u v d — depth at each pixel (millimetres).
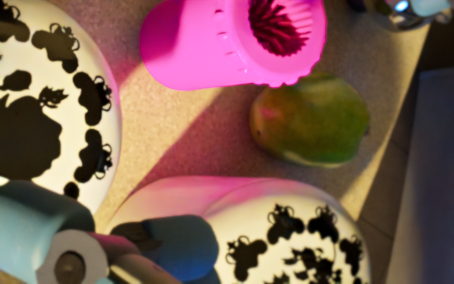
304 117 355
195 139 376
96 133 246
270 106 359
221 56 302
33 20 243
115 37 364
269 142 359
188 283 161
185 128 374
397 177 1625
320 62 418
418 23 391
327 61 421
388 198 1605
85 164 243
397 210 1614
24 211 121
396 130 1639
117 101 257
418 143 1627
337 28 427
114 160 253
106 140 249
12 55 236
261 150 393
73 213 122
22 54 237
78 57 248
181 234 153
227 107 387
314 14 306
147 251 147
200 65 321
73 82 244
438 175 1537
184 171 371
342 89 369
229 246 266
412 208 1578
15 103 234
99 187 247
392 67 444
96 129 247
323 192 295
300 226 278
